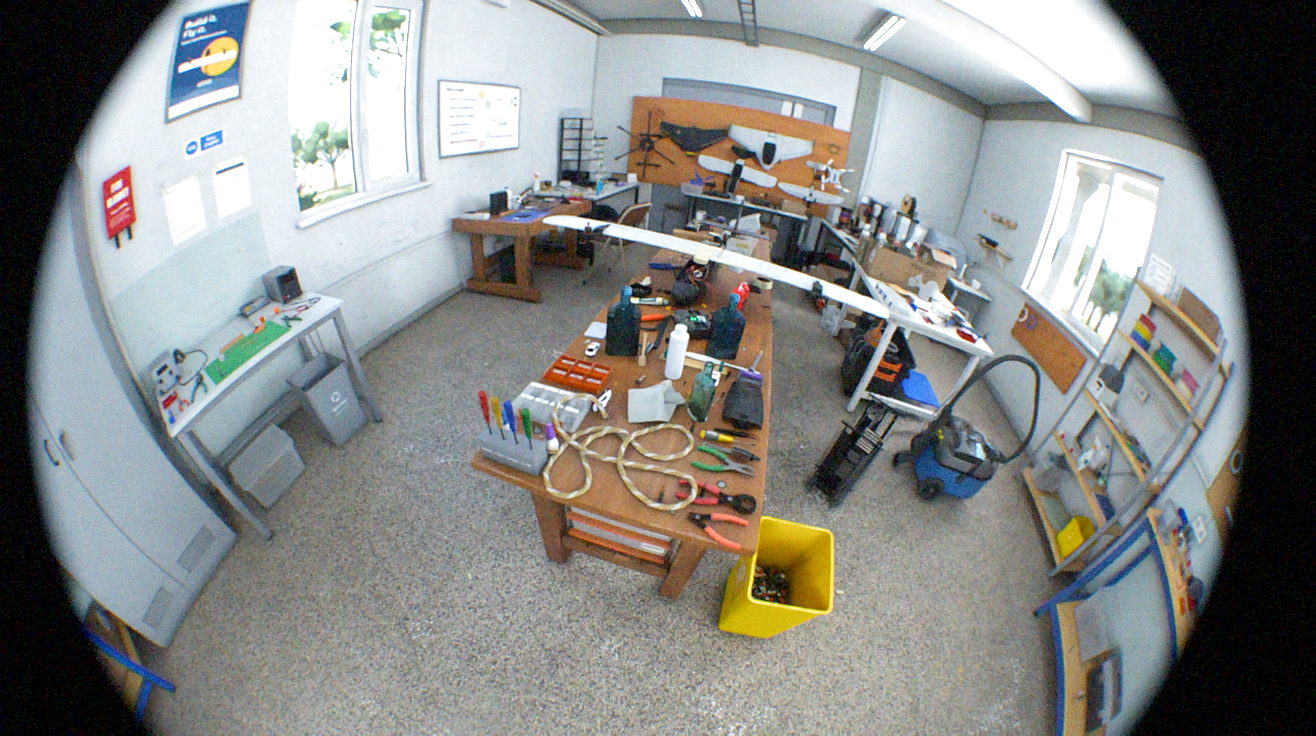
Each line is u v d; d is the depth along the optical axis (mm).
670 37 3206
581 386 998
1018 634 838
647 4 2597
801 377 2424
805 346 2785
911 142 3082
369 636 882
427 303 2715
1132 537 432
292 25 601
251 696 444
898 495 1623
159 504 519
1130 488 713
